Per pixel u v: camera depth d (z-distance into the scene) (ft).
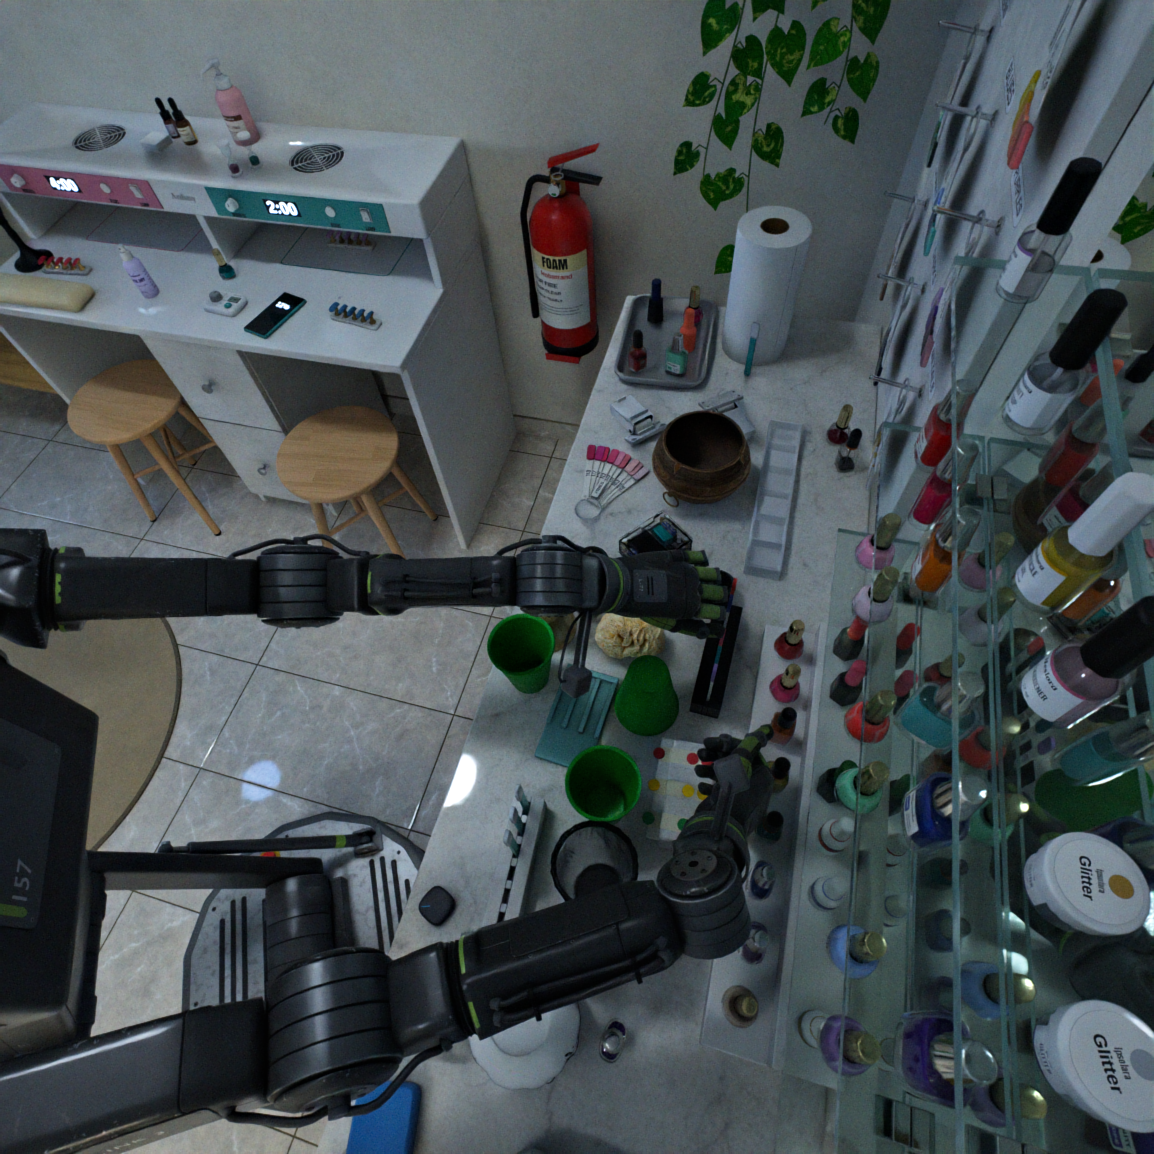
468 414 6.415
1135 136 1.513
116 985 5.206
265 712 6.292
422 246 5.767
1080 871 0.835
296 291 5.563
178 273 5.807
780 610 3.247
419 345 5.239
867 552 2.305
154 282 5.619
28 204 6.096
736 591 3.316
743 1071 2.339
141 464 7.746
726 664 3.003
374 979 1.690
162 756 6.129
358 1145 2.230
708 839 1.953
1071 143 1.686
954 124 3.040
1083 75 1.705
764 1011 2.341
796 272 3.627
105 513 7.684
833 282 5.410
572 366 6.872
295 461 5.883
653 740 2.963
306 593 2.466
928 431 1.842
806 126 4.571
